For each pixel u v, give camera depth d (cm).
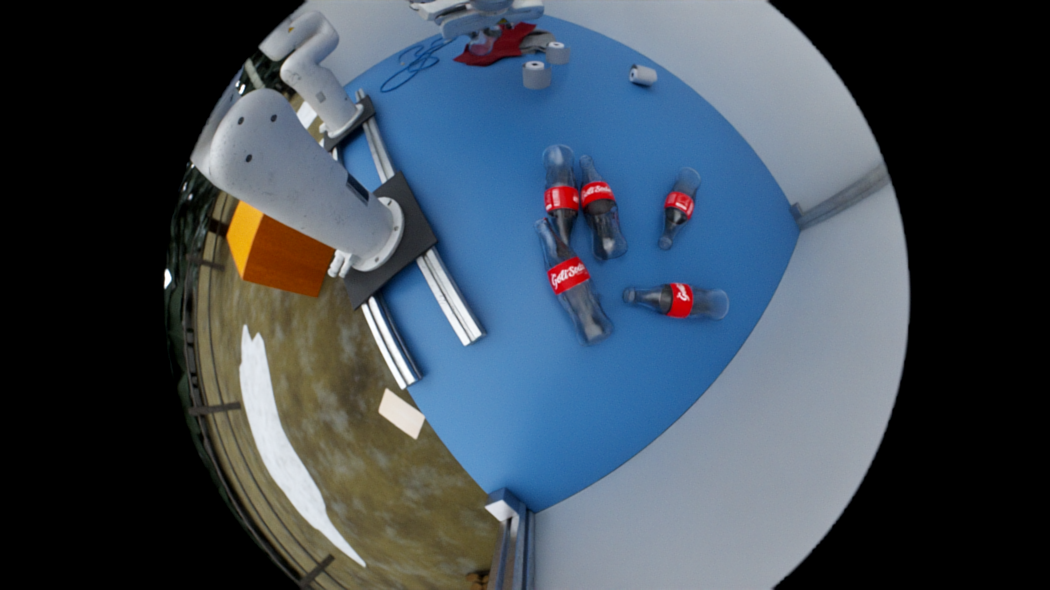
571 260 27.4
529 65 34.3
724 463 15.6
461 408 30.1
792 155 27.0
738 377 26.0
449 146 36.7
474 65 41.9
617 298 32.6
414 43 48.8
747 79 23.3
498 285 32.7
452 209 34.5
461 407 30.1
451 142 36.9
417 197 35.0
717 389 28.2
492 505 24.4
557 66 41.7
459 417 29.9
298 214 13.5
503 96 39.1
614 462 28.8
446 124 37.8
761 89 21.7
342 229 20.2
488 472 28.5
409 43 47.3
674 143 37.6
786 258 34.3
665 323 32.0
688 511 13.3
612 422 29.9
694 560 6.9
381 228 26.6
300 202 12.8
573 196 30.0
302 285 105.5
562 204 29.8
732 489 11.7
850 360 6.7
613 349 31.5
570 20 49.5
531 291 32.6
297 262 96.0
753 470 11.4
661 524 14.0
